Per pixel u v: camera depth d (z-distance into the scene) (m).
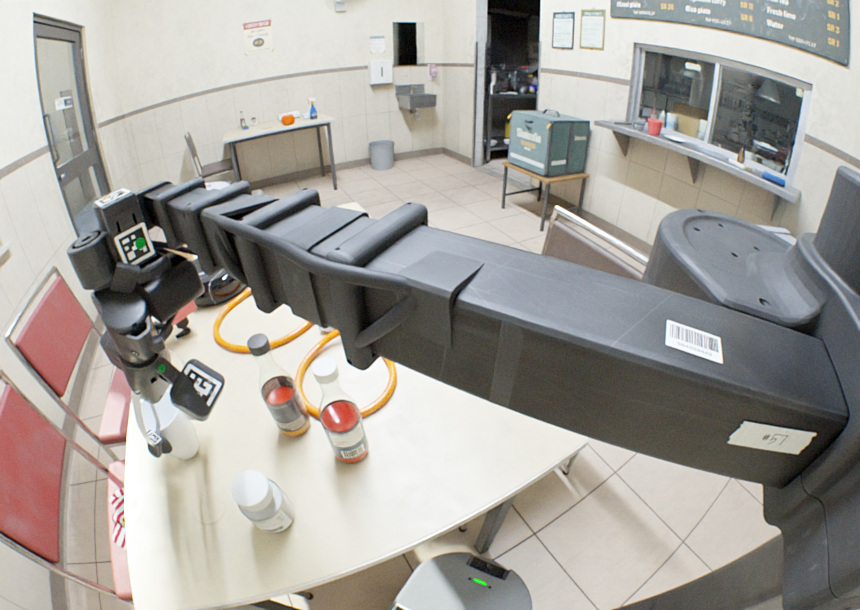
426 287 0.115
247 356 0.644
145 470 0.405
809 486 0.060
